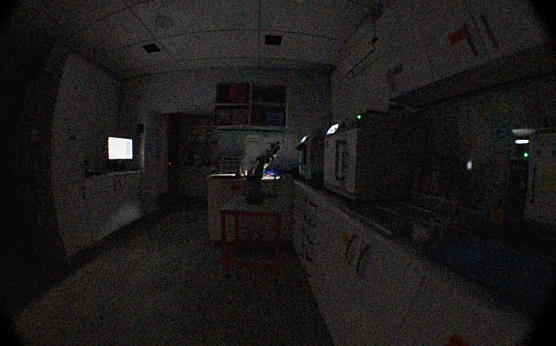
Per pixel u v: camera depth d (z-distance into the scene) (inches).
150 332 26.57
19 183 27.21
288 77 98.72
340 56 67.38
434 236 15.31
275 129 90.80
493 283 4.71
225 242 55.33
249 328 35.28
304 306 44.13
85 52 47.25
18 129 24.89
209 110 109.41
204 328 33.11
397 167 34.31
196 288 49.10
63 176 37.99
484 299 4.34
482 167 19.40
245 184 77.66
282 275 60.97
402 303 13.32
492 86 13.36
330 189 47.14
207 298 45.22
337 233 33.75
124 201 78.15
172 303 39.65
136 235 78.12
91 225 51.56
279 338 32.23
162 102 93.78
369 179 33.86
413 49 24.21
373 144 33.50
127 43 54.94
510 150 12.58
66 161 39.54
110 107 82.96
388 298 15.85
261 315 40.46
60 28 23.30
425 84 23.40
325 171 50.15
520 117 9.46
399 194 34.75
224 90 92.94
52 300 16.14
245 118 84.47
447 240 14.14
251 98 83.36
